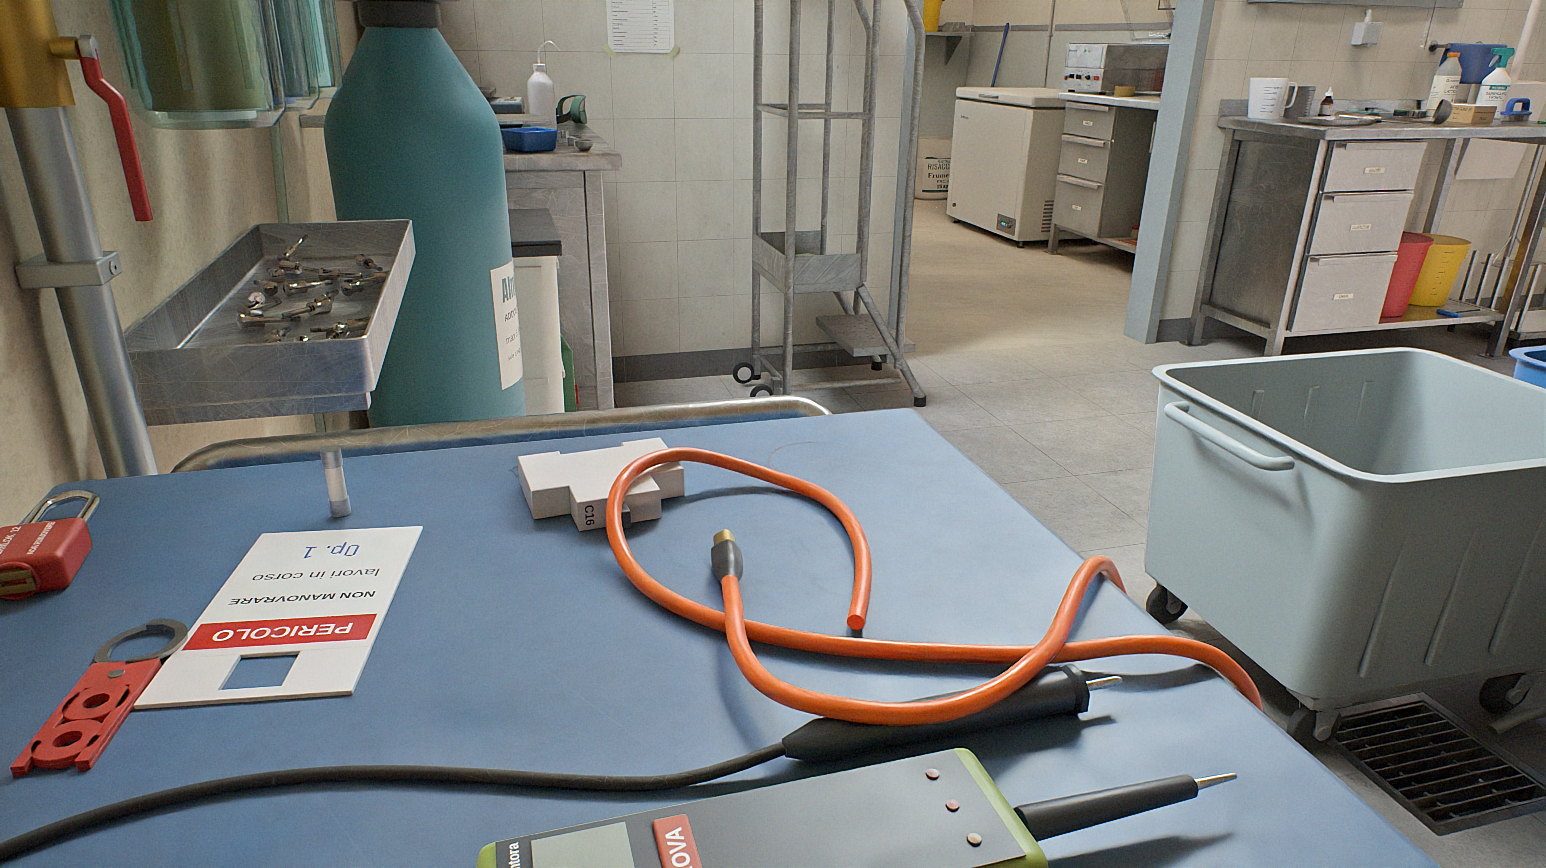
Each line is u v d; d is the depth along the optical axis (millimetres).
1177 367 1885
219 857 304
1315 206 3359
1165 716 374
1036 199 5682
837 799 294
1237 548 1702
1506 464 1466
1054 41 6409
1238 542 1697
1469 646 1643
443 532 504
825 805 292
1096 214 5179
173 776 336
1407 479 1409
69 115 744
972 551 494
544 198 2626
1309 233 3395
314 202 1712
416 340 1487
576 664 400
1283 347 3971
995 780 340
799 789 298
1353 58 3751
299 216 1571
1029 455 2887
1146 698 385
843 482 569
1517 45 3936
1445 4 3748
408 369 1505
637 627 426
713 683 389
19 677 386
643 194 3211
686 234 3301
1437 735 1743
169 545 487
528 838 278
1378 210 3415
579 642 414
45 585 442
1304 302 3480
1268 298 3604
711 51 3100
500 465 584
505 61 2949
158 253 909
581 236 2690
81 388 720
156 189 920
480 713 370
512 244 1788
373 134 1371
